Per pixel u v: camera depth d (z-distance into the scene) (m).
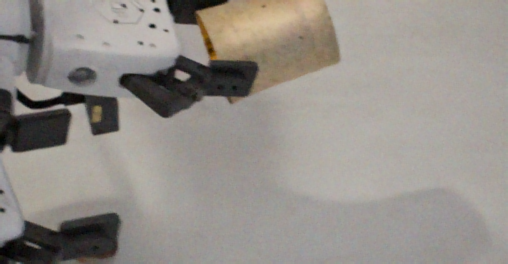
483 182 1.162
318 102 1.231
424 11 1.324
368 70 1.262
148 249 1.105
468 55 1.279
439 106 1.229
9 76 0.852
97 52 0.866
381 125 1.210
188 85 0.890
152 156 1.180
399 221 1.129
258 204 1.141
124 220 1.127
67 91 0.889
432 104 1.231
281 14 0.937
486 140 1.198
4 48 0.847
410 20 1.314
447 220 1.131
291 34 0.936
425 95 1.239
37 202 1.140
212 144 1.191
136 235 1.115
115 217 0.758
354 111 1.223
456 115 1.221
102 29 0.880
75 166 1.170
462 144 1.195
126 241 1.110
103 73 0.877
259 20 0.936
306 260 1.099
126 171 1.167
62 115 0.811
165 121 1.211
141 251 1.103
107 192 1.149
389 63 1.269
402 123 1.213
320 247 1.108
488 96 1.239
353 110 1.224
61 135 0.823
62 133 0.822
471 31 1.304
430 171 1.171
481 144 1.195
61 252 0.743
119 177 1.162
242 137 1.198
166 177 1.162
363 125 1.210
